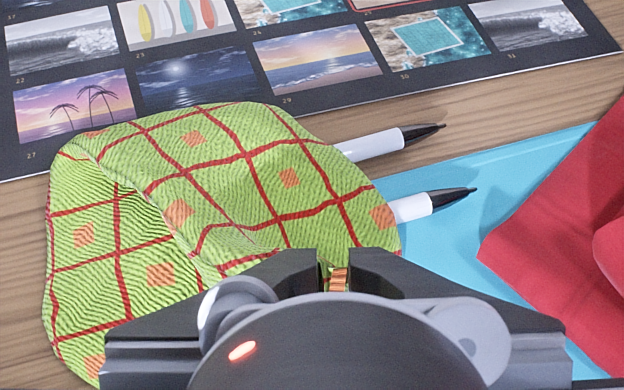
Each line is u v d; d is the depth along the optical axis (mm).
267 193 318
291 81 388
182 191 298
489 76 398
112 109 372
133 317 296
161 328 177
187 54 396
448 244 337
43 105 372
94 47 396
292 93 384
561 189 352
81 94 377
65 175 327
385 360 115
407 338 127
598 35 422
